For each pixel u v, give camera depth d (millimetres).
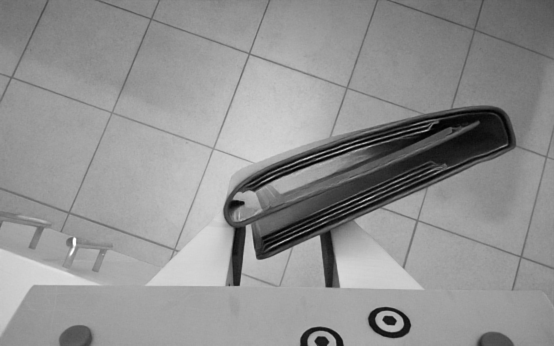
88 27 1450
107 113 1410
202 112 1421
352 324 101
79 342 96
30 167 1378
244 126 1419
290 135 1419
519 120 1450
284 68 1451
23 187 1369
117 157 1391
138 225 1362
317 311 104
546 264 1384
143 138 1402
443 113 138
